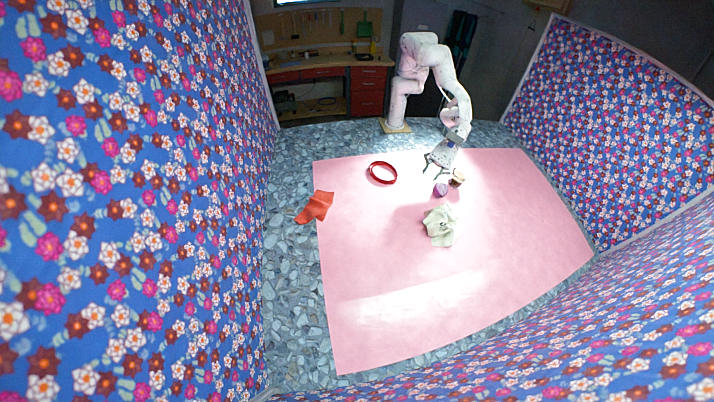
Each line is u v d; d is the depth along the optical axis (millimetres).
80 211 86
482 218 770
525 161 1045
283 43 1944
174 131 255
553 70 734
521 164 1020
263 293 568
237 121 538
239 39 493
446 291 596
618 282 268
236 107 527
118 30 88
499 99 2209
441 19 1648
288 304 556
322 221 730
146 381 107
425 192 836
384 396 317
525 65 1594
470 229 737
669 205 266
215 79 384
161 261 207
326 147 985
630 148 430
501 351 348
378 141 1029
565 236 723
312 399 344
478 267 643
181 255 256
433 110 2135
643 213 400
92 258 95
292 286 590
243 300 439
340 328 525
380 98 2357
